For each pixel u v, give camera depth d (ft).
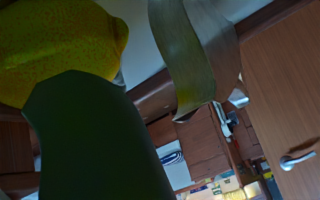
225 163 9.828
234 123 10.143
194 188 12.350
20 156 1.050
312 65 3.233
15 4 0.537
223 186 12.997
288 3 0.900
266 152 3.414
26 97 0.548
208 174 10.084
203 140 10.384
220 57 0.595
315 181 3.096
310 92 3.215
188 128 10.784
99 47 0.553
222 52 0.623
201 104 0.473
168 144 11.146
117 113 0.166
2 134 1.032
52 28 0.511
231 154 9.855
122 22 0.612
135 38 0.883
